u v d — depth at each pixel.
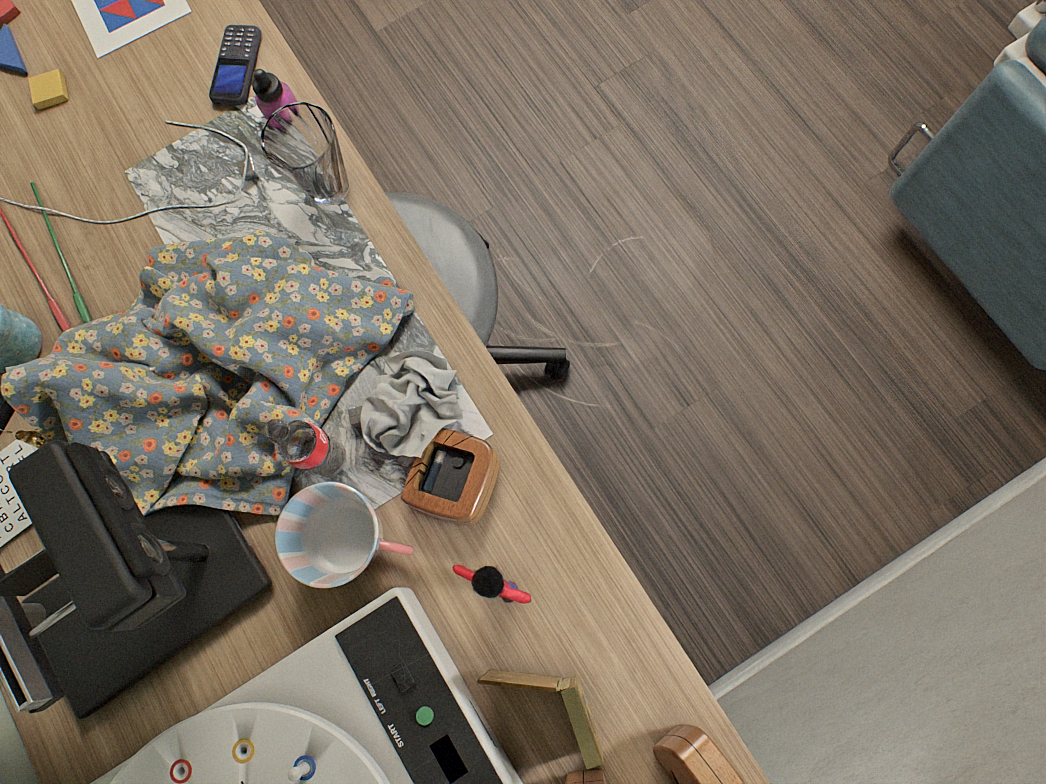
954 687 0.849
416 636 0.834
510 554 0.924
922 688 0.902
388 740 0.813
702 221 1.804
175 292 0.967
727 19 1.929
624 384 1.724
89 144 1.103
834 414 1.675
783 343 1.721
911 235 1.760
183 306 0.949
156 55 1.131
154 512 0.945
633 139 1.867
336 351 0.988
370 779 0.767
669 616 1.599
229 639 0.923
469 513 0.881
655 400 1.710
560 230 1.824
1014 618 0.929
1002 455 1.630
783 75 1.880
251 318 0.929
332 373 0.978
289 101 1.054
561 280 1.793
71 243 1.067
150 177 1.081
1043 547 1.114
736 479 1.657
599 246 1.807
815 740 0.957
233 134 1.088
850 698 1.020
